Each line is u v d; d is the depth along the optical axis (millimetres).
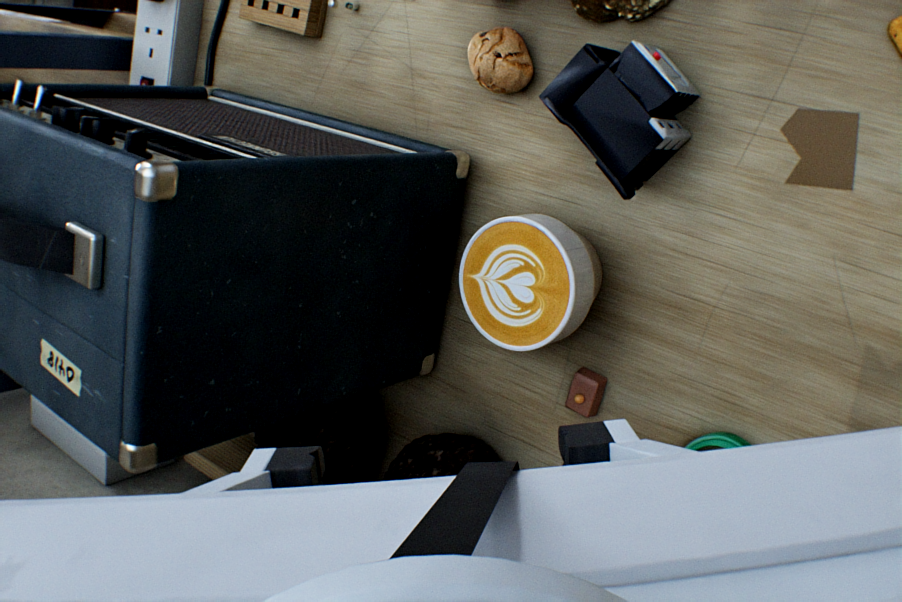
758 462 129
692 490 122
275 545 116
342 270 583
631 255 610
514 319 591
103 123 525
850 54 502
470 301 610
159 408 488
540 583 77
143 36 848
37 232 470
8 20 1112
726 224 566
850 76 504
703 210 574
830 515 108
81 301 490
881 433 134
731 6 541
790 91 528
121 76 964
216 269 491
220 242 487
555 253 565
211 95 806
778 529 107
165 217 450
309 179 530
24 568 111
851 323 526
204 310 494
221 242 488
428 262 661
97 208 467
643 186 597
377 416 761
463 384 713
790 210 540
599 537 111
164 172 440
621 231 612
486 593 74
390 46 707
